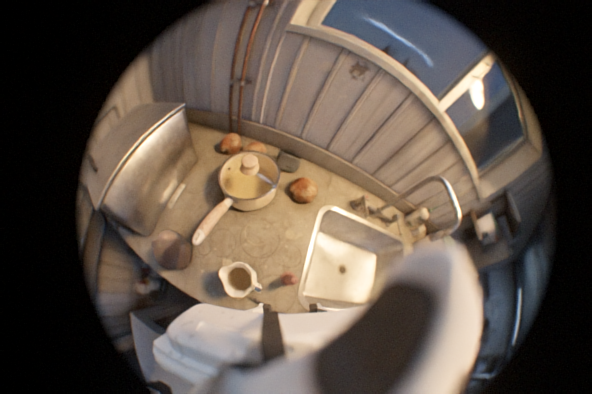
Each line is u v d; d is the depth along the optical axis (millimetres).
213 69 205
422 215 589
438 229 755
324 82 287
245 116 425
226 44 126
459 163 341
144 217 174
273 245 389
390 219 589
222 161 416
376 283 676
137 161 105
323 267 631
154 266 192
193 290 238
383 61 177
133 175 105
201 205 334
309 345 52
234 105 375
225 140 391
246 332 67
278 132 468
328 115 393
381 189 616
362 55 179
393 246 669
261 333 54
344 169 573
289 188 470
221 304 261
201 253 290
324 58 214
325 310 131
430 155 390
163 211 260
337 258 678
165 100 237
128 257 298
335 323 89
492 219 338
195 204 326
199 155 381
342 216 547
